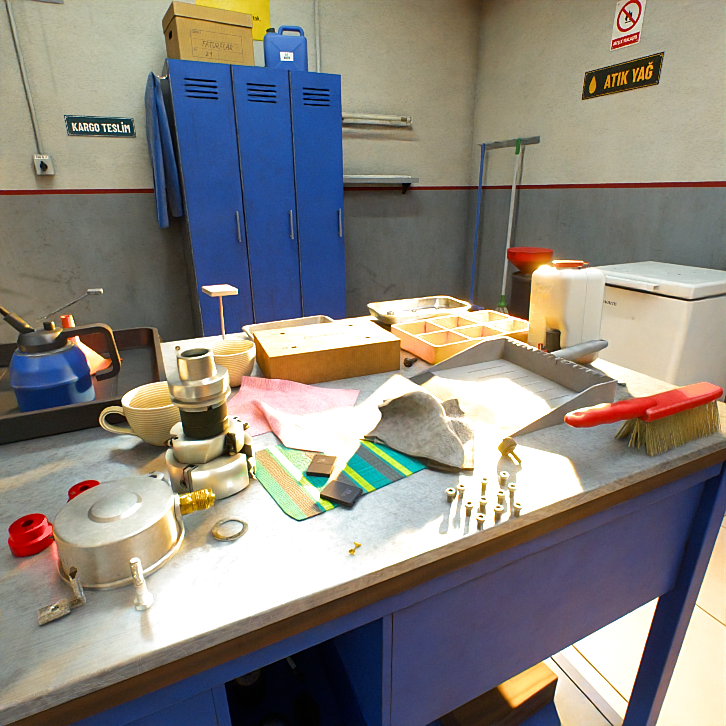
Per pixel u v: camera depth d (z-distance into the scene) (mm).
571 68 2685
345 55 2971
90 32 2406
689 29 2107
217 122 2341
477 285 3762
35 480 540
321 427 649
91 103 2499
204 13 2255
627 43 2368
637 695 866
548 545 538
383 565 412
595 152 2631
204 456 497
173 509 432
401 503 494
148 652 336
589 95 2606
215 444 501
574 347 802
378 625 491
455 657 555
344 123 3101
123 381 812
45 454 594
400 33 3074
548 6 2757
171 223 2847
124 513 410
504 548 480
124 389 779
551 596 605
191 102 2267
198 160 2358
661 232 2367
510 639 595
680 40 2148
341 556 423
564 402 649
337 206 2742
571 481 527
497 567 508
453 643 544
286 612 378
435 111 3348
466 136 3515
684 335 1814
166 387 647
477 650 571
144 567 402
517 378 807
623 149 2480
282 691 1000
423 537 445
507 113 3184
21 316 2665
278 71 2387
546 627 625
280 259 2695
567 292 819
